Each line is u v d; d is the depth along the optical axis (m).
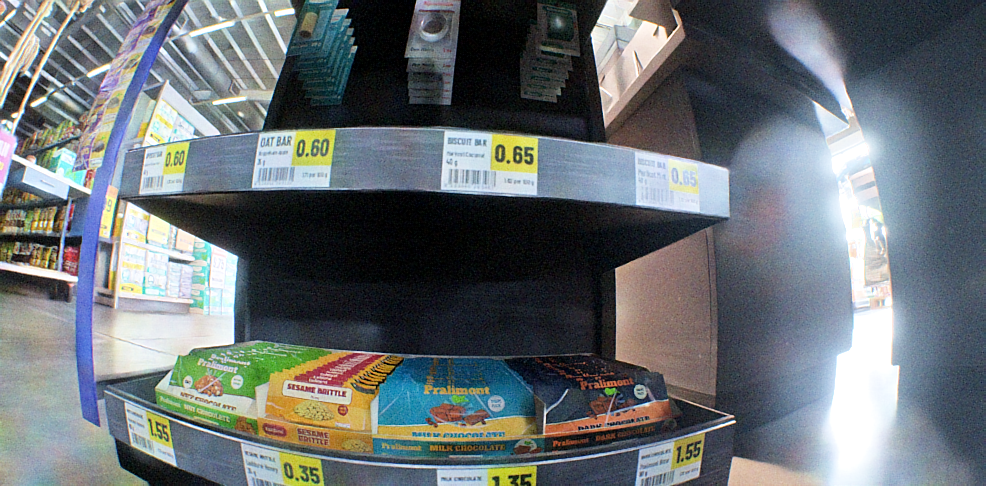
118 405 0.150
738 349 0.436
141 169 0.190
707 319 0.460
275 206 0.340
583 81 0.657
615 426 0.295
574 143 0.255
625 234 0.491
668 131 0.566
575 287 0.592
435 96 0.552
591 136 0.639
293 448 0.189
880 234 1.209
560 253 0.598
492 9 0.615
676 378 0.519
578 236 0.608
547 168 0.251
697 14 0.433
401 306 0.540
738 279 0.454
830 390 0.495
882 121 0.385
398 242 0.555
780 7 0.351
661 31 0.648
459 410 0.296
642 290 0.659
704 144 0.483
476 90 0.623
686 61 0.498
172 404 0.222
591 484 0.216
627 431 0.296
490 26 0.658
